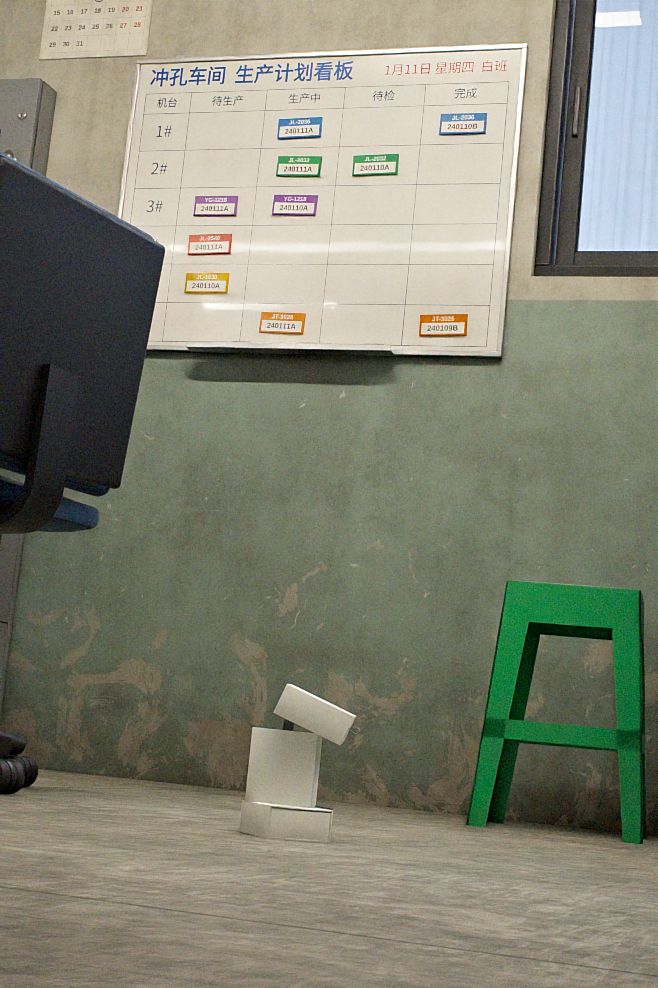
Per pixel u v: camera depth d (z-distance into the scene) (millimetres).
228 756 3618
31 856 1273
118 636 3751
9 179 2246
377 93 3787
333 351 3664
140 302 2525
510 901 1300
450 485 3577
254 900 1095
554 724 2886
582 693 3408
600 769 3369
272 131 3852
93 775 3639
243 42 3936
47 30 4109
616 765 3361
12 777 2271
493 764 2890
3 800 2110
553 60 3718
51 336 2352
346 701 3559
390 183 3736
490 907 1226
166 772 3655
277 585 3656
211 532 3728
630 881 1719
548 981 823
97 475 2473
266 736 1923
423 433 3618
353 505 3637
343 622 3594
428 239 3682
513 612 2951
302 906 1087
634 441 3472
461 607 3520
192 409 3799
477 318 3613
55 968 700
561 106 3693
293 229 3788
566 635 3171
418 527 3582
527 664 3182
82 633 3780
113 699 3726
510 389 3576
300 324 3733
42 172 4014
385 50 3795
